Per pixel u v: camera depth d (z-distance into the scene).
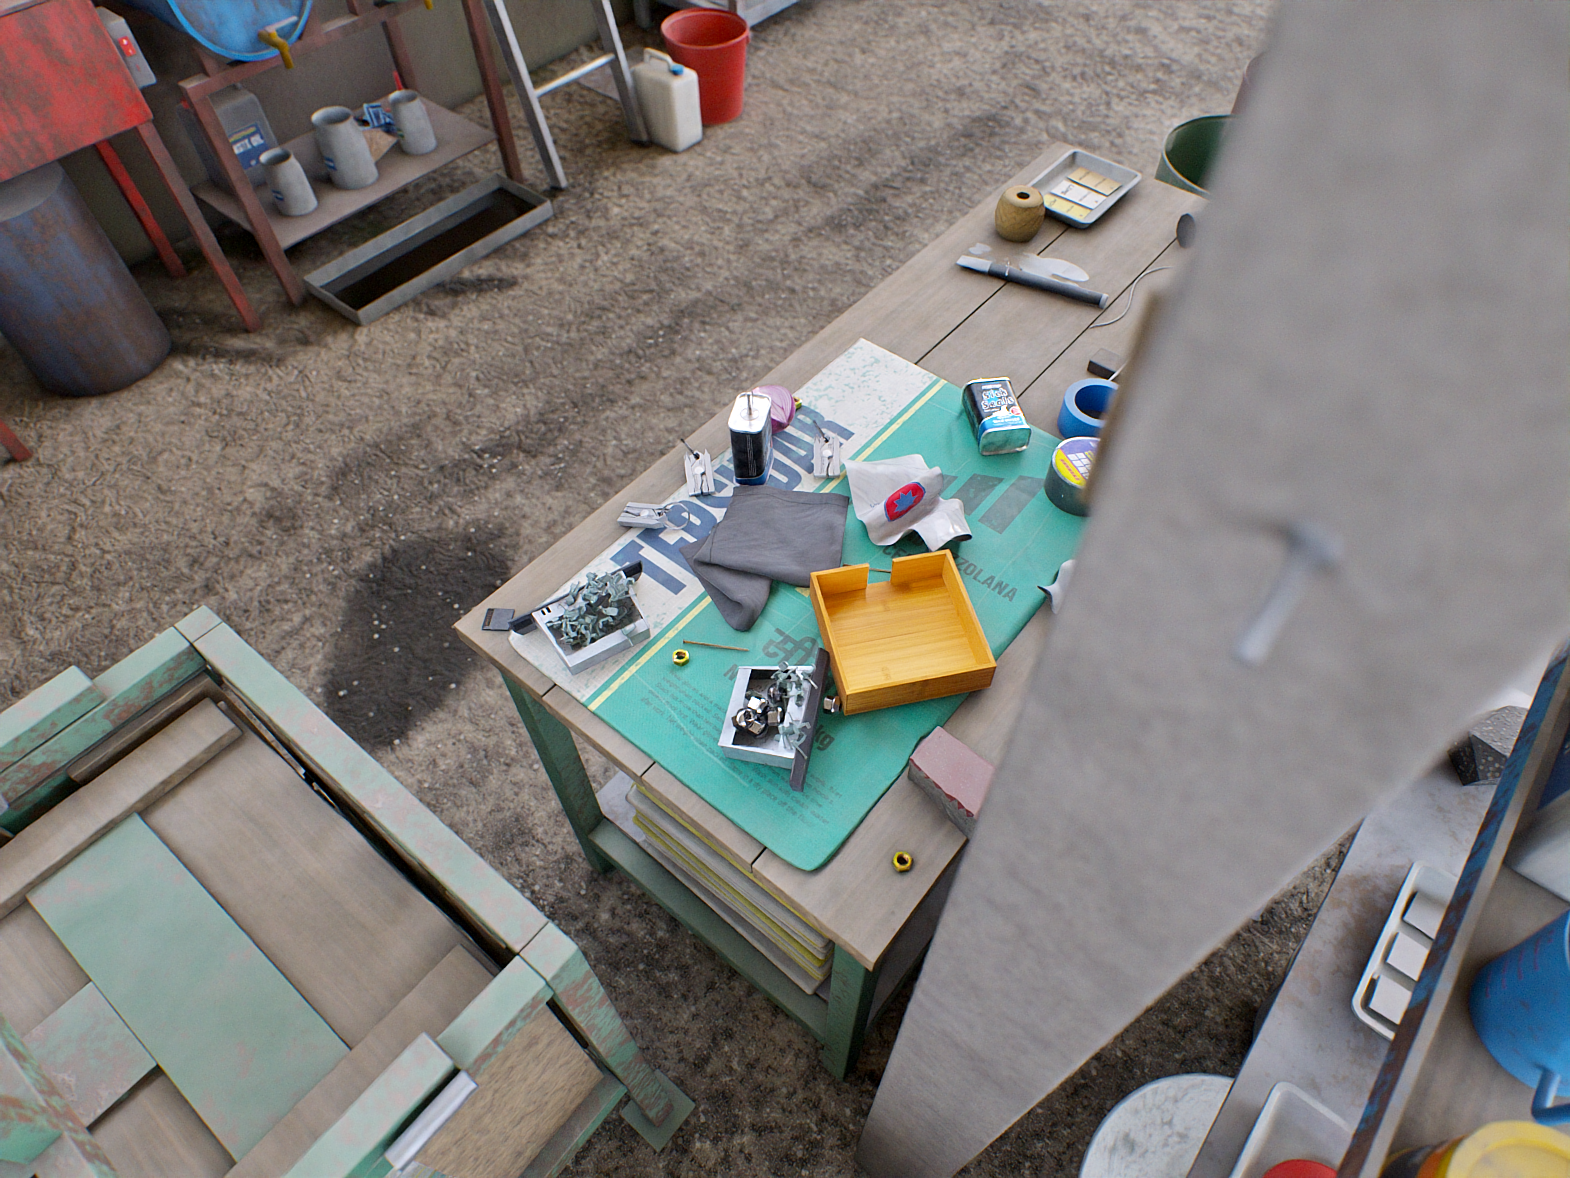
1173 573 0.292
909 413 1.441
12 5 1.998
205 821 1.060
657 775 1.093
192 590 2.235
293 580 2.255
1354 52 0.179
